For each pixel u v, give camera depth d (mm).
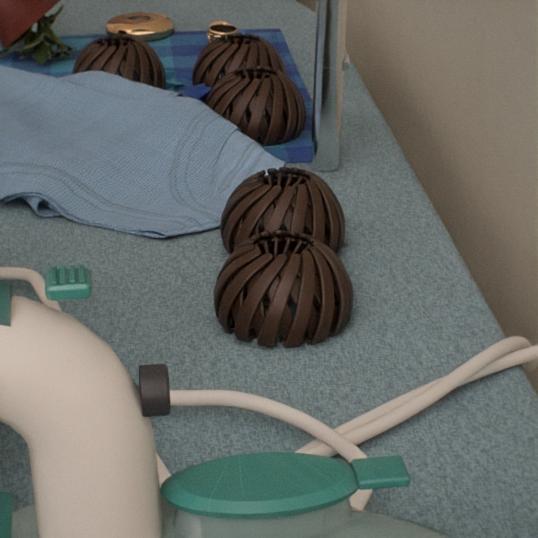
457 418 556
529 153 759
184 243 713
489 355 578
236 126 818
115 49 902
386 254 699
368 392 575
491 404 566
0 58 1015
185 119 815
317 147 797
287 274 604
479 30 852
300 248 642
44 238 719
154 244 712
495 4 812
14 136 783
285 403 568
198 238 718
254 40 928
